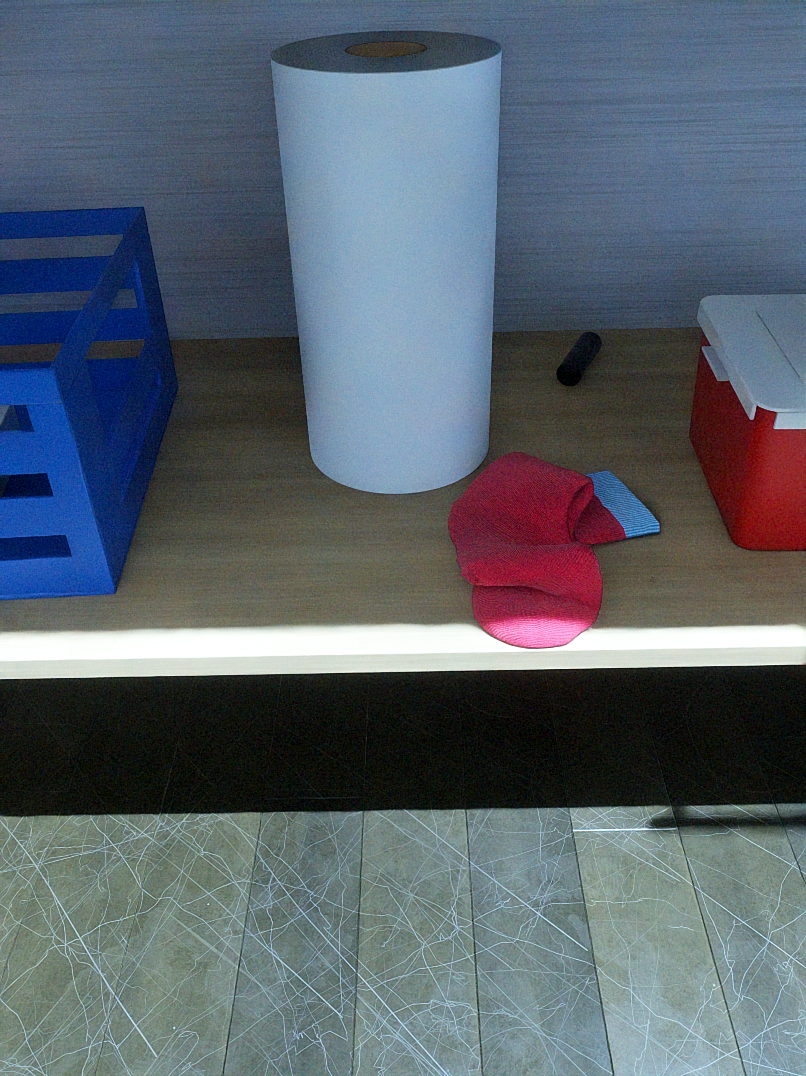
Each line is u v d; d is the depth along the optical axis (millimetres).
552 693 847
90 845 730
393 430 687
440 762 787
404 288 623
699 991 626
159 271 956
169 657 584
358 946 658
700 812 740
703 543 662
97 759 799
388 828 736
